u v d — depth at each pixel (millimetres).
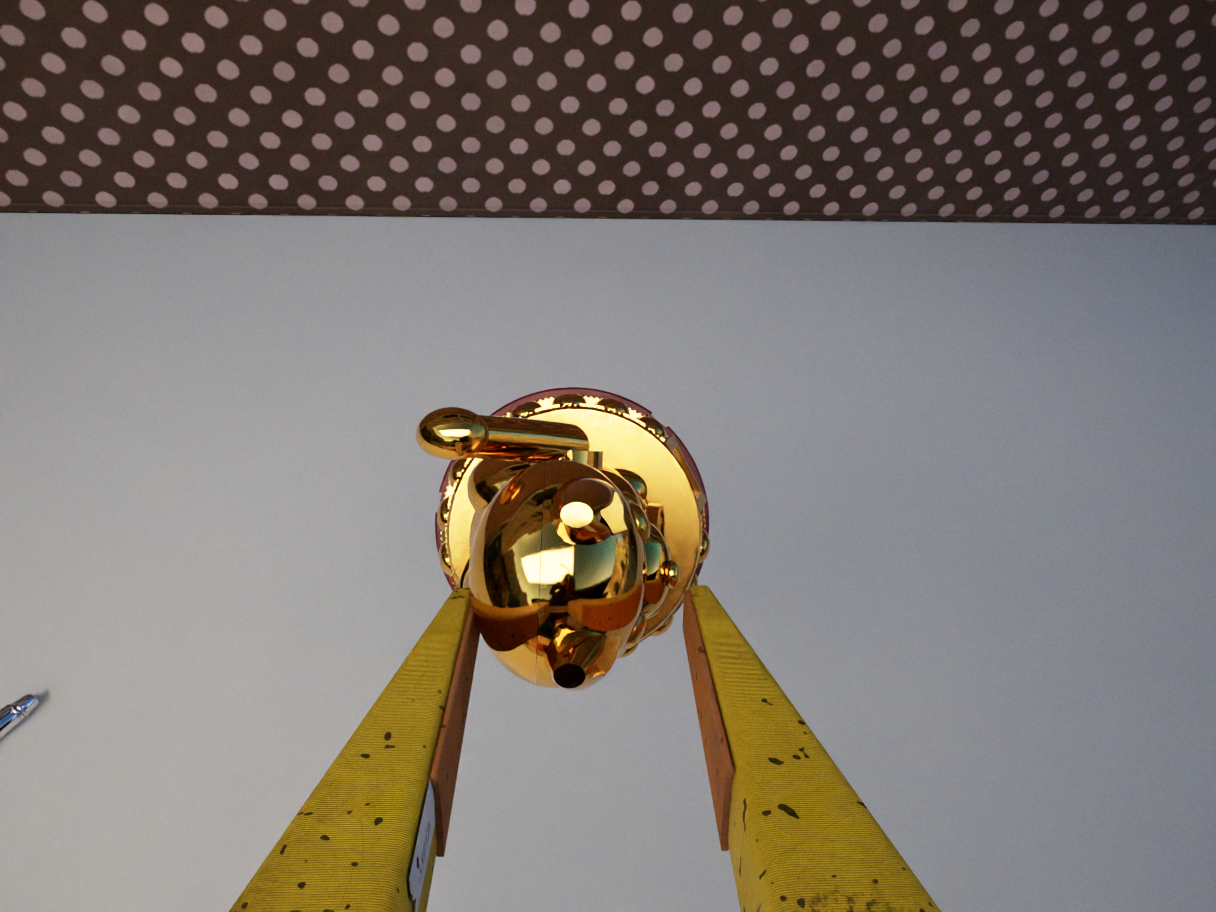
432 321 700
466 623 172
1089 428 716
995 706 561
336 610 547
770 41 688
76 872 447
